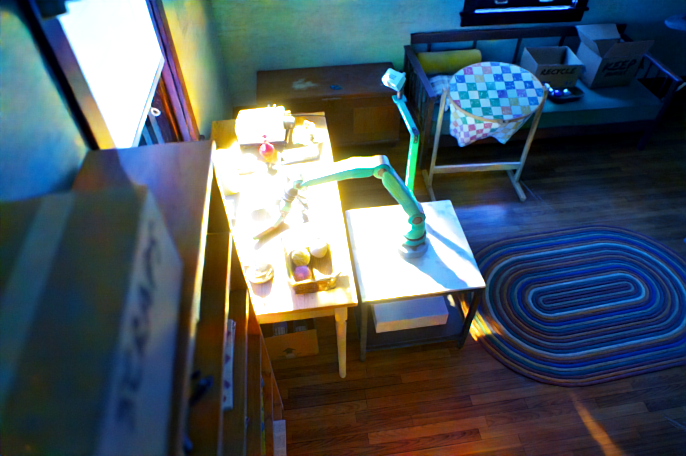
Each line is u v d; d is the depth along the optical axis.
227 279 1.186
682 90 4.337
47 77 0.973
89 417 0.446
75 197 0.665
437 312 2.370
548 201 3.313
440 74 3.655
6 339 0.503
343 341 2.097
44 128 0.944
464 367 2.427
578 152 3.717
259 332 1.710
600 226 3.138
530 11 3.541
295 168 2.390
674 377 2.379
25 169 0.864
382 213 2.389
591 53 3.422
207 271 1.203
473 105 2.772
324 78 3.477
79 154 1.087
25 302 0.537
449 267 2.143
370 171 1.807
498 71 2.874
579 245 3.015
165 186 0.983
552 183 3.450
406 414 2.256
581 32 3.372
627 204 3.293
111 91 1.346
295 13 3.347
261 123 2.411
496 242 3.036
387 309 2.383
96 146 1.149
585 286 2.783
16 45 0.869
